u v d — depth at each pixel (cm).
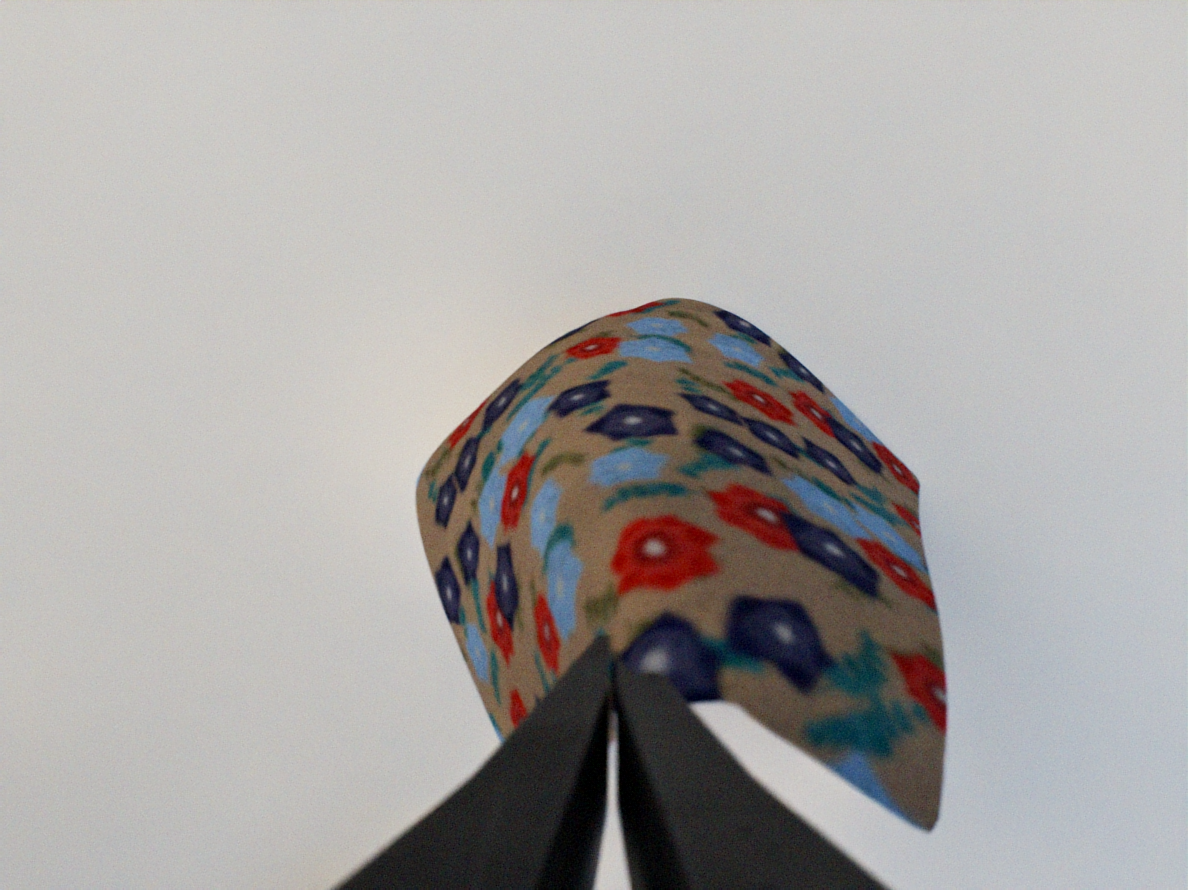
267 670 28.4
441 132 28.5
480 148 28.3
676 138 27.7
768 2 27.5
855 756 10.8
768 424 20.4
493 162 28.3
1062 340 26.2
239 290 29.0
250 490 28.7
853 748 10.9
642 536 13.4
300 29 29.2
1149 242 26.0
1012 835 25.7
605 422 18.4
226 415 28.9
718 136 27.5
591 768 9.7
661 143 27.7
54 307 29.7
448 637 27.8
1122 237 26.1
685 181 27.6
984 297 26.5
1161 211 26.0
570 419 19.2
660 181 27.7
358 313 28.5
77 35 30.2
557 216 28.0
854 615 13.2
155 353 29.2
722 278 27.3
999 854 25.7
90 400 29.4
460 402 28.0
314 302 28.7
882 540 17.5
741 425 19.3
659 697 10.3
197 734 28.5
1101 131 26.2
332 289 28.6
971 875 25.8
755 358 24.4
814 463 19.7
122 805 28.7
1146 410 25.8
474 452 23.5
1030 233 26.4
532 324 27.9
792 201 27.2
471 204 28.3
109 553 29.1
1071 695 25.7
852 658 12.2
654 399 19.2
